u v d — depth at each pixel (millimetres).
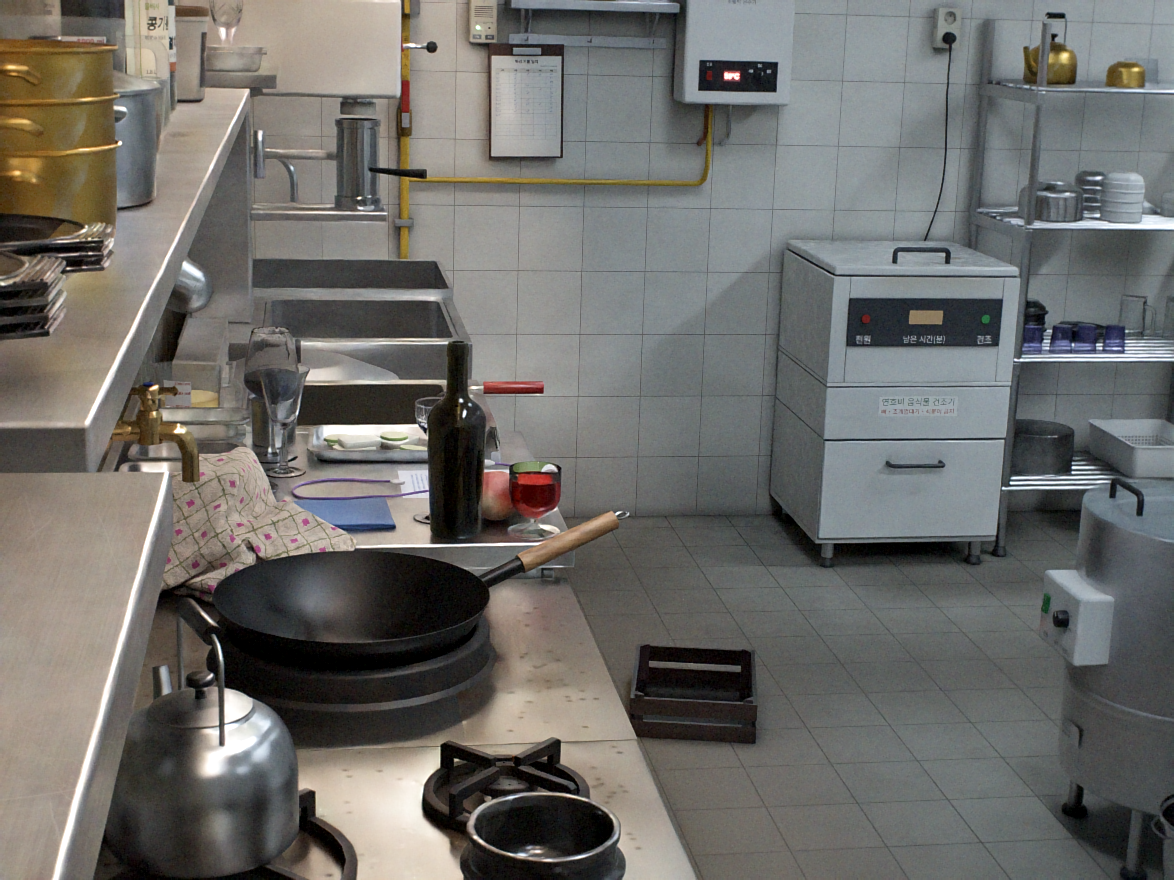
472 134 5453
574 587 5128
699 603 5027
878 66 5592
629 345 5691
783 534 5694
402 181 5415
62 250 1057
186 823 1662
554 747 2020
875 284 5155
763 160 5610
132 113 1474
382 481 2983
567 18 5411
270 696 2216
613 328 5669
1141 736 3436
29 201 1223
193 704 1715
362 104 4434
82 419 785
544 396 5690
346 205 4481
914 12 5568
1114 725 3473
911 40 5588
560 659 2385
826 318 5207
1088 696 3521
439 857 1835
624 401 5734
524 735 2140
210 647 2388
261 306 4724
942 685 4486
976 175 5693
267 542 2634
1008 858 3592
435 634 2228
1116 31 5681
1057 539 5734
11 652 515
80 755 449
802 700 4362
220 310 4469
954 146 5693
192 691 1747
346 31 4311
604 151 5527
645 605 4997
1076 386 5959
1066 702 3624
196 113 2529
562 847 1719
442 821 1905
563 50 5395
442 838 1876
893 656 4672
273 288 4883
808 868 3525
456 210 5502
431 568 2500
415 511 2837
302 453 3161
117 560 599
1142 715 3424
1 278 864
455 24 5365
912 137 5665
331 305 4860
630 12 5435
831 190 5667
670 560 5398
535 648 2421
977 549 5444
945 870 3534
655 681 4418
